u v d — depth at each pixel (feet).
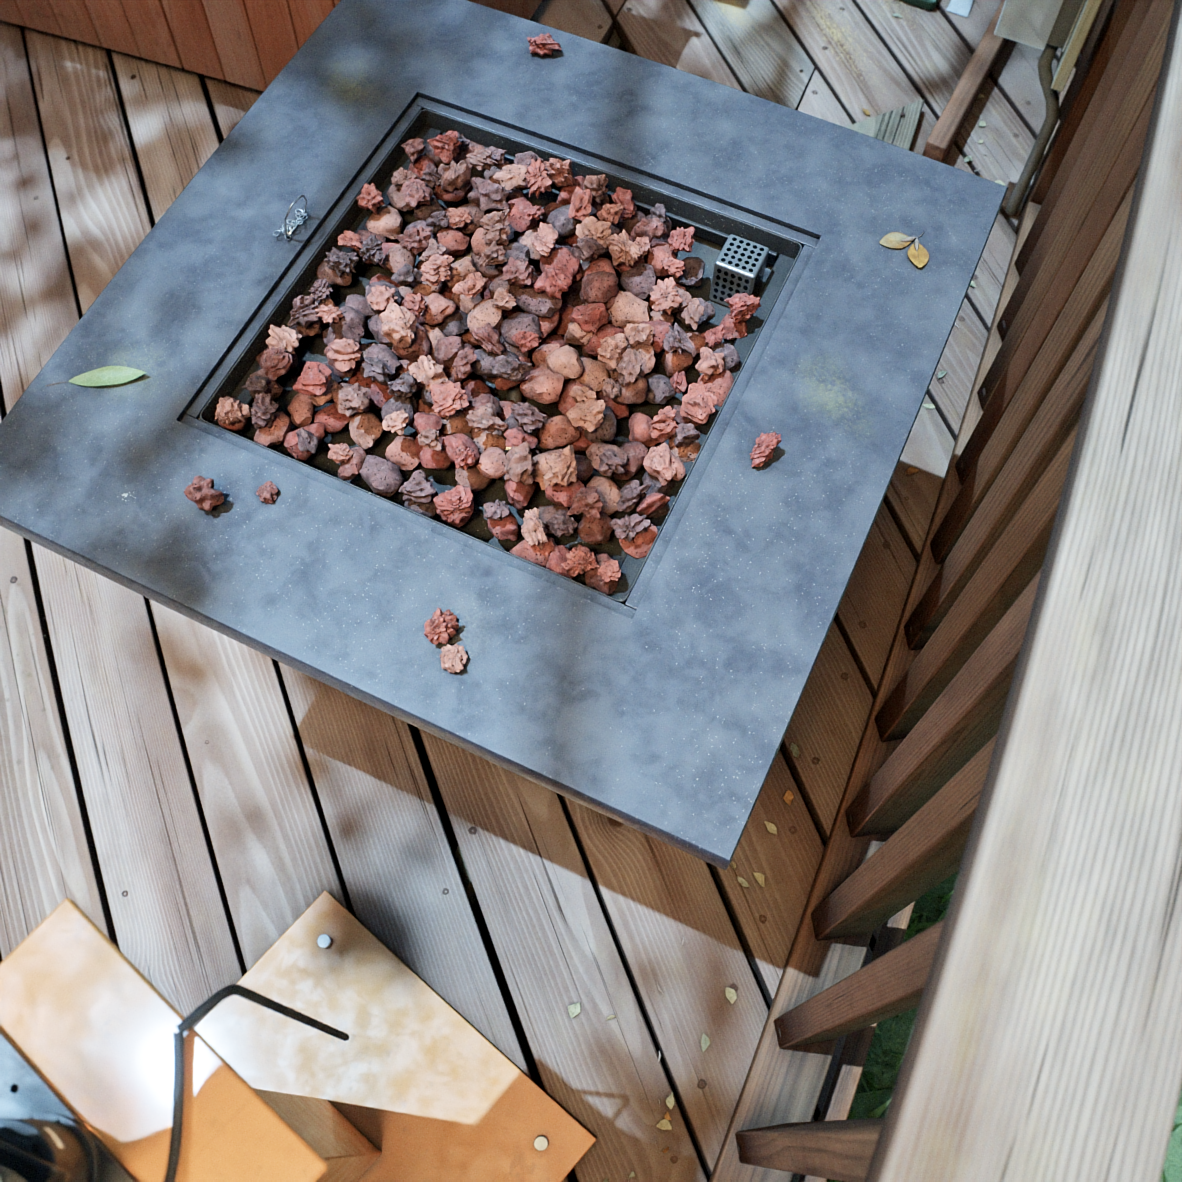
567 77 4.440
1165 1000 2.017
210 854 5.441
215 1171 2.239
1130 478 2.448
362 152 4.277
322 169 4.243
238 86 7.397
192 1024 2.316
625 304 3.978
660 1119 4.973
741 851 5.451
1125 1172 1.900
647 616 3.539
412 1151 4.873
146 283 4.031
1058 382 3.772
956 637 4.297
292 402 3.939
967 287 4.051
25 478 3.715
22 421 3.802
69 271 6.797
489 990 5.189
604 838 5.474
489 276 4.072
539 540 3.633
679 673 3.467
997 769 2.217
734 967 5.240
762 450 3.689
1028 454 4.056
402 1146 4.880
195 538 3.632
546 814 5.515
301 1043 5.046
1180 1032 1.994
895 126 7.152
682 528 3.659
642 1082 5.035
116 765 5.585
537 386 3.766
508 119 4.347
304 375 3.762
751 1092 4.766
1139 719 2.231
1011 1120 1.938
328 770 5.591
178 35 6.874
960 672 3.671
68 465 3.735
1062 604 2.328
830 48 7.576
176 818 5.485
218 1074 2.314
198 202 4.180
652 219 4.051
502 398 4.075
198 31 6.781
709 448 3.800
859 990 3.434
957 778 3.118
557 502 3.694
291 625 3.518
